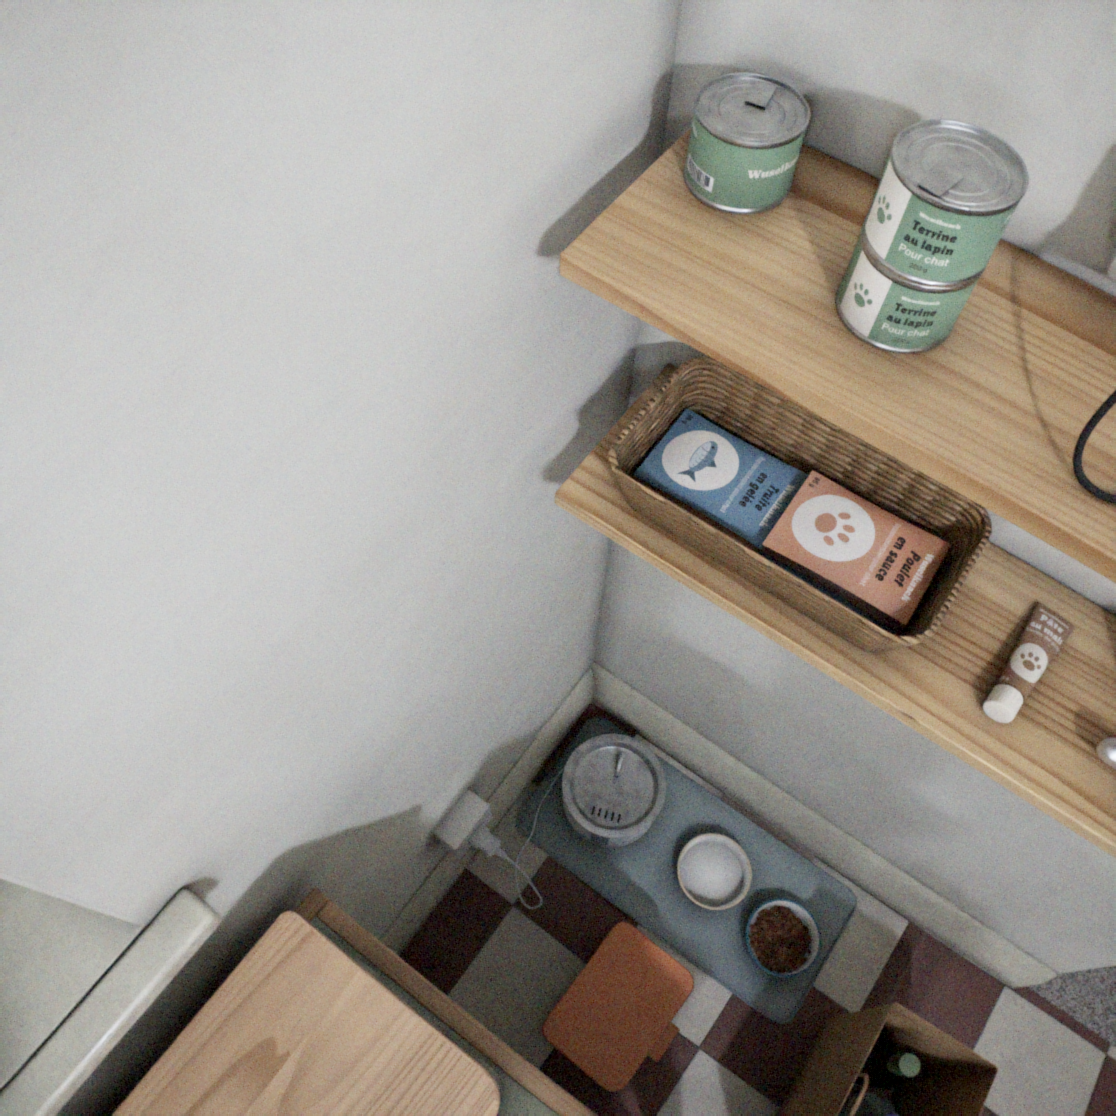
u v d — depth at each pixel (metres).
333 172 0.454
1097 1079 1.561
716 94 0.610
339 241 0.487
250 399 0.497
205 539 0.532
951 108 0.583
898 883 1.598
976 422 0.551
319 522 0.628
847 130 0.642
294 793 0.860
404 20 0.434
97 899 0.654
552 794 1.790
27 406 0.378
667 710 1.711
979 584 0.835
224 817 0.761
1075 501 0.525
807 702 1.336
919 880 1.571
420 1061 0.766
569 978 1.639
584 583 1.354
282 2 0.370
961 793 1.252
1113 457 0.541
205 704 0.635
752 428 0.889
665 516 0.817
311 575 0.659
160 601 0.529
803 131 0.590
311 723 0.804
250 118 0.392
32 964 0.726
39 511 0.415
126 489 0.456
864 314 0.565
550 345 0.785
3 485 0.389
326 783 0.916
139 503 0.469
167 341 0.425
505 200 0.600
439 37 0.462
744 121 0.597
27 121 0.310
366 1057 0.766
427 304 0.591
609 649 1.665
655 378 0.944
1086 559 0.523
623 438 0.824
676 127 0.732
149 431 0.447
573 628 1.458
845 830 1.609
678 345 0.927
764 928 1.666
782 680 1.333
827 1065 1.422
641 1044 1.382
